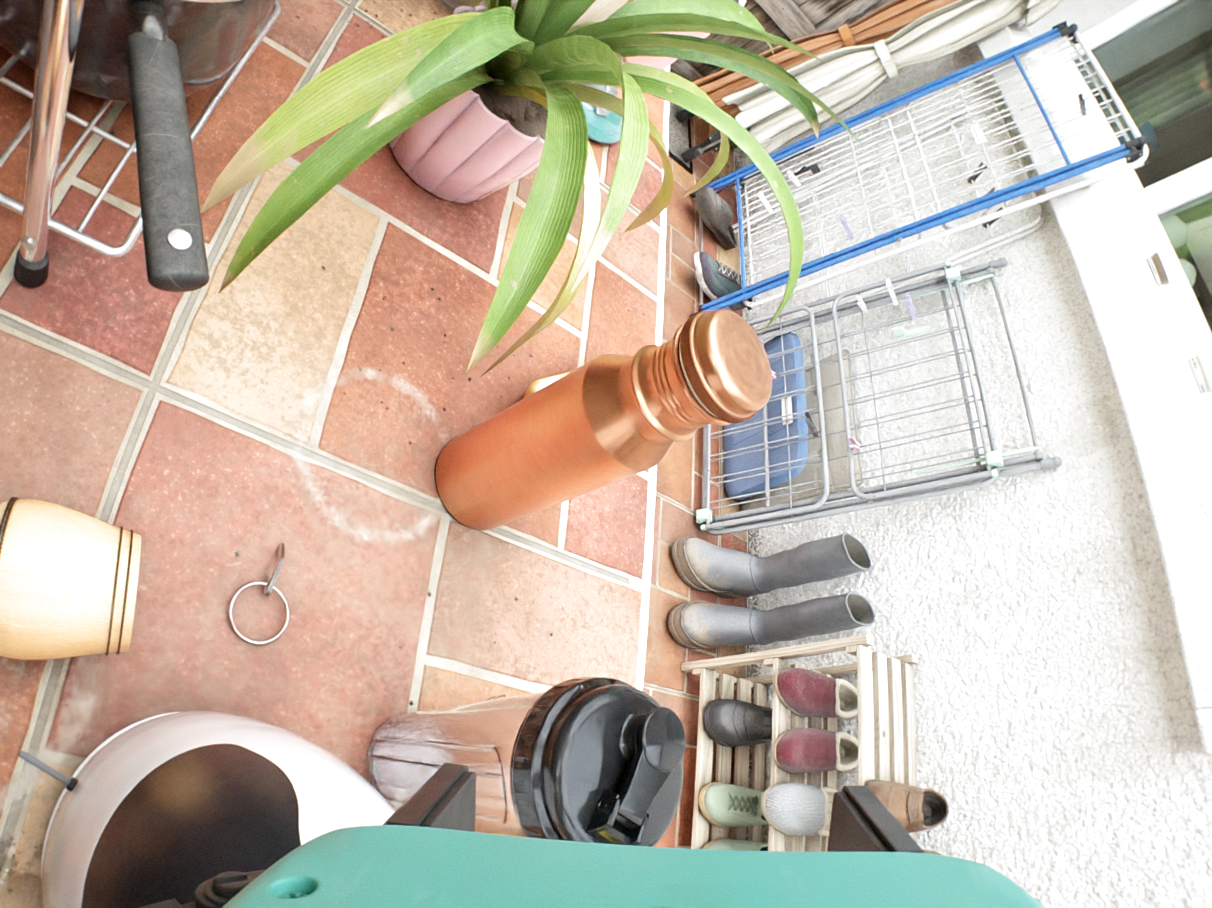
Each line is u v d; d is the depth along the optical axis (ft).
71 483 1.163
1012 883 0.239
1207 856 2.893
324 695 1.397
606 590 2.034
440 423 1.806
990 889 0.235
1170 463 3.534
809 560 5.027
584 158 1.331
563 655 1.860
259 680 1.313
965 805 3.958
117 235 1.336
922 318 5.612
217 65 1.306
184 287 0.913
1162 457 3.582
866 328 5.513
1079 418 4.297
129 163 1.387
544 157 1.292
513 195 2.261
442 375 1.853
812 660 5.272
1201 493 3.344
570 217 1.279
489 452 1.579
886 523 5.230
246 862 0.636
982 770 3.970
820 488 5.251
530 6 1.577
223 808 0.701
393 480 1.668
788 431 5.720
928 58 5.939
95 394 1.235
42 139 0.901
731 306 6.920
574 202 1.289
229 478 1.390
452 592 1.687
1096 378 4.281
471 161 1.846
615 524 2.138
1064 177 4.510
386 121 1.272
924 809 4.028
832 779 4.646
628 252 2.604
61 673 1.065
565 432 1.407
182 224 0.914
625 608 2.065
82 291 1.258
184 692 1.205
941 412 5.192
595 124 2.624
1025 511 4.397
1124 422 4.030
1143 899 3.015
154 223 0.891
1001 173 5.413
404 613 1.583
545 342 2.157
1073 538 4.070
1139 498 3.813
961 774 4.064
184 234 0.910
